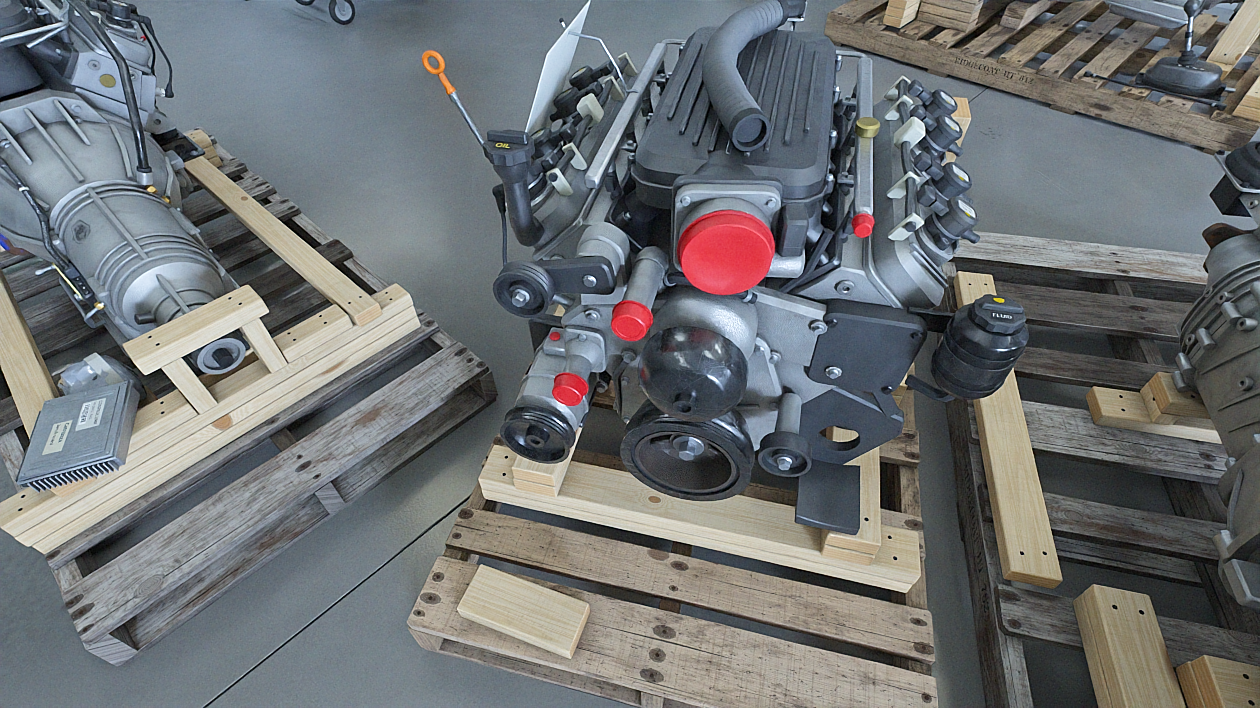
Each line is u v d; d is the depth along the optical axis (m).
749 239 0.704
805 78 0.938
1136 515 1.271
